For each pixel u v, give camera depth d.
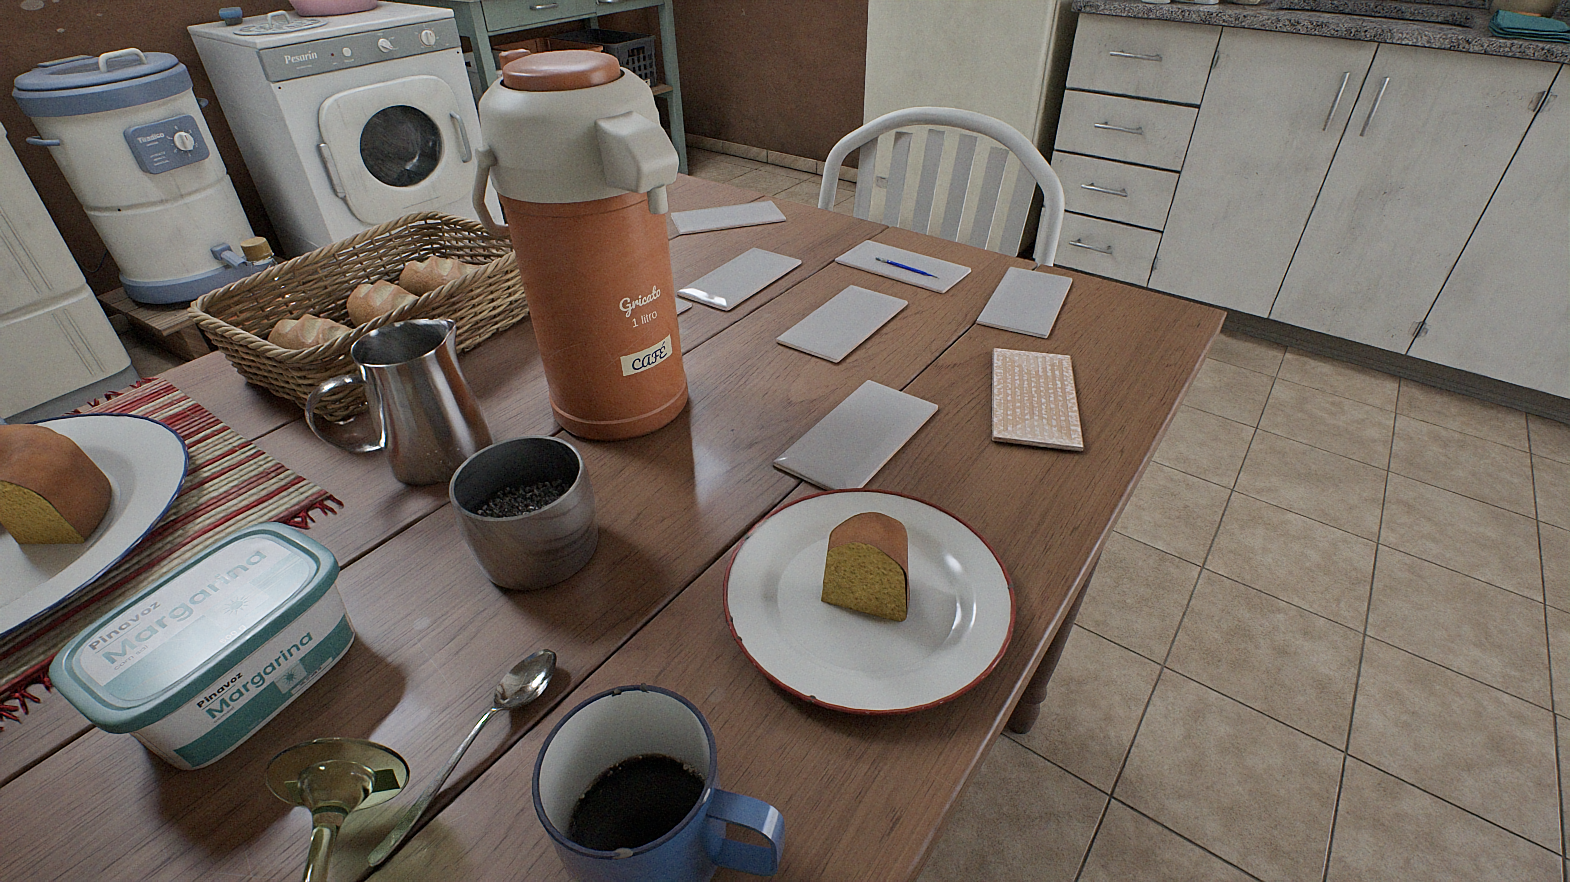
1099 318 0.797
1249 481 1.737
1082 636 1.397
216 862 0.365
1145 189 2.177
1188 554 1.557
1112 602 1.460
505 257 0.745
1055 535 0.540
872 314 0.795
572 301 0.554
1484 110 1.644
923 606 0.486
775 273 0.883
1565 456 1.789
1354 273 1.961
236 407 0.689
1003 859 1.082
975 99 2.283
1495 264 1.768
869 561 0.452
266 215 2.637
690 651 0.465
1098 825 1.120
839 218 1.035
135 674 0.379
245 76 2.116
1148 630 1.404
